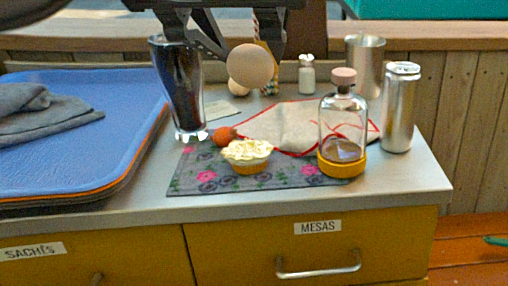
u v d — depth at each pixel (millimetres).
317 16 865
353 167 573
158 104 682
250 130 693
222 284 619
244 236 577
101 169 547
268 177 580
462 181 1203
